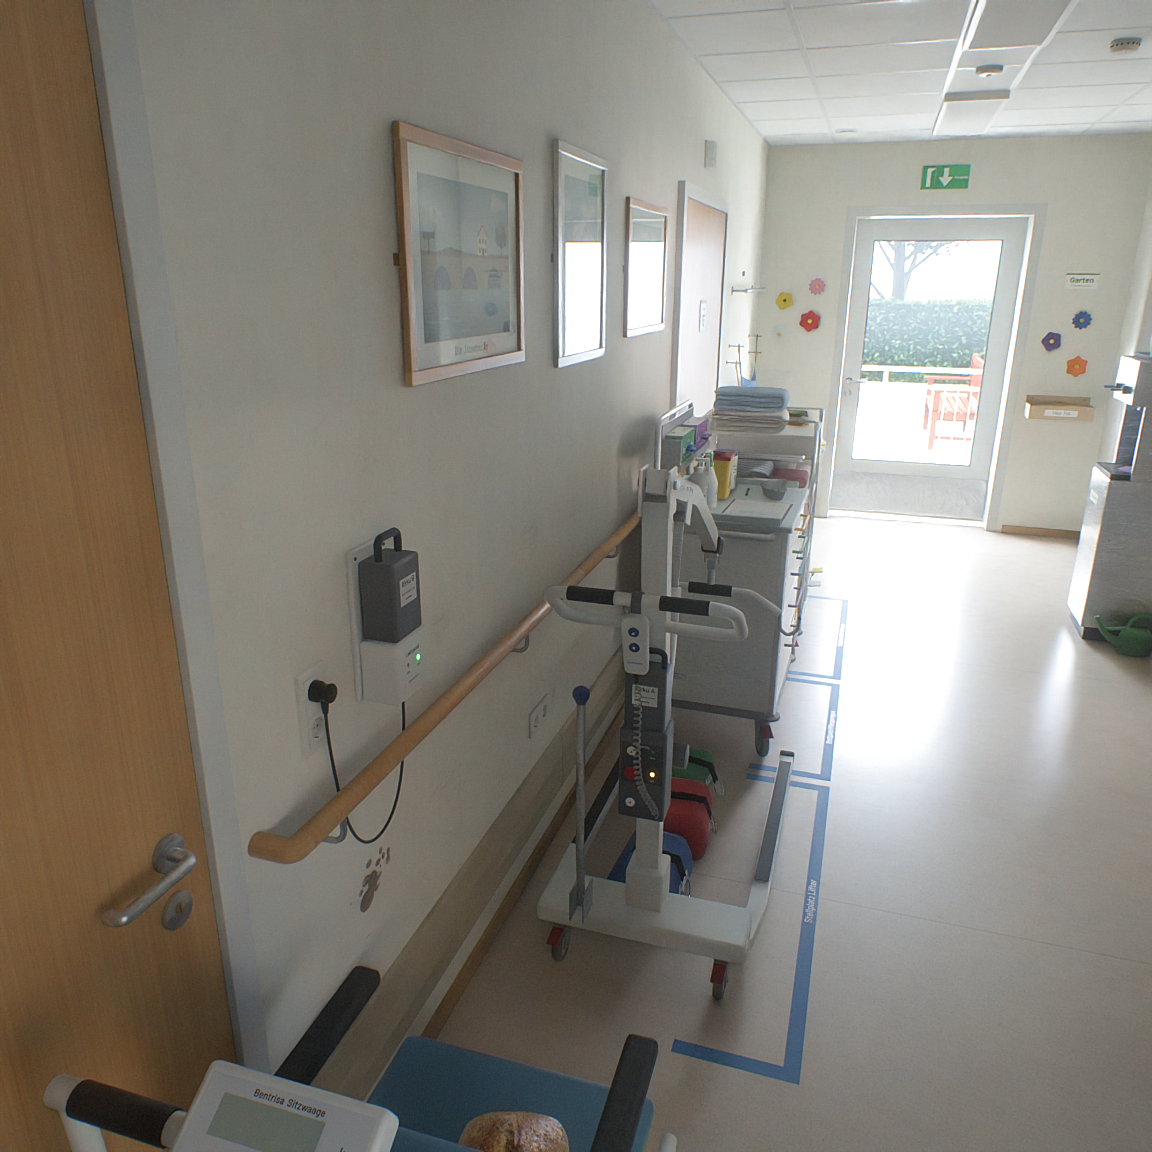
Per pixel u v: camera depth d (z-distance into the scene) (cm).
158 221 106.0
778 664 334.4
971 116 486.5
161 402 109.4
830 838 297.2
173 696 118.2
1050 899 268.7
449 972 224.9
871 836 298.4
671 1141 147.3
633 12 289.6
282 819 148.6
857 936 252.9
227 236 122.0
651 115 323.6
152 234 105.4
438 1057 153.3
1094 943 251.0
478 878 231.4
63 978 105.6
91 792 106.7
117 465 105.3
